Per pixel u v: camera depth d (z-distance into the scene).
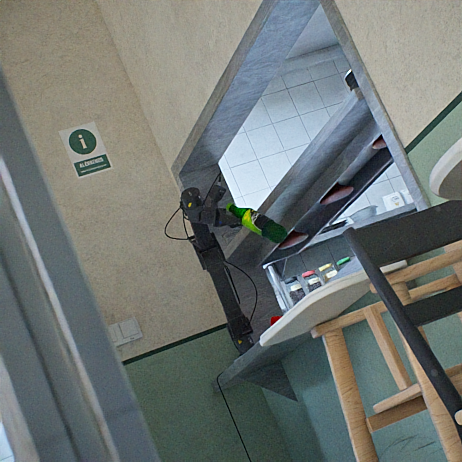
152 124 4.599
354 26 2.969
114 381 0.318
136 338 4.313
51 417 0.310
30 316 0.325
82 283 0.325
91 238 4.420
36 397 0.311
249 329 4.072
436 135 2.779
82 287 0.324
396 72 2.854
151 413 4.261
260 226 3.642
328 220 4.059
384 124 2.956
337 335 2.524
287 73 7.716
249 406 4.365
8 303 0.317
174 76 4.220
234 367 3.986
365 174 3.717
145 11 4.284
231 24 3.638
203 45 3.890
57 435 0.309
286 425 4.278
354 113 3.099
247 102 3.993
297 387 4.067
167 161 4.573
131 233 4.468
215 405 4.332
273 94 7.637
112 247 4.430
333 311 2.409
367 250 2.035
